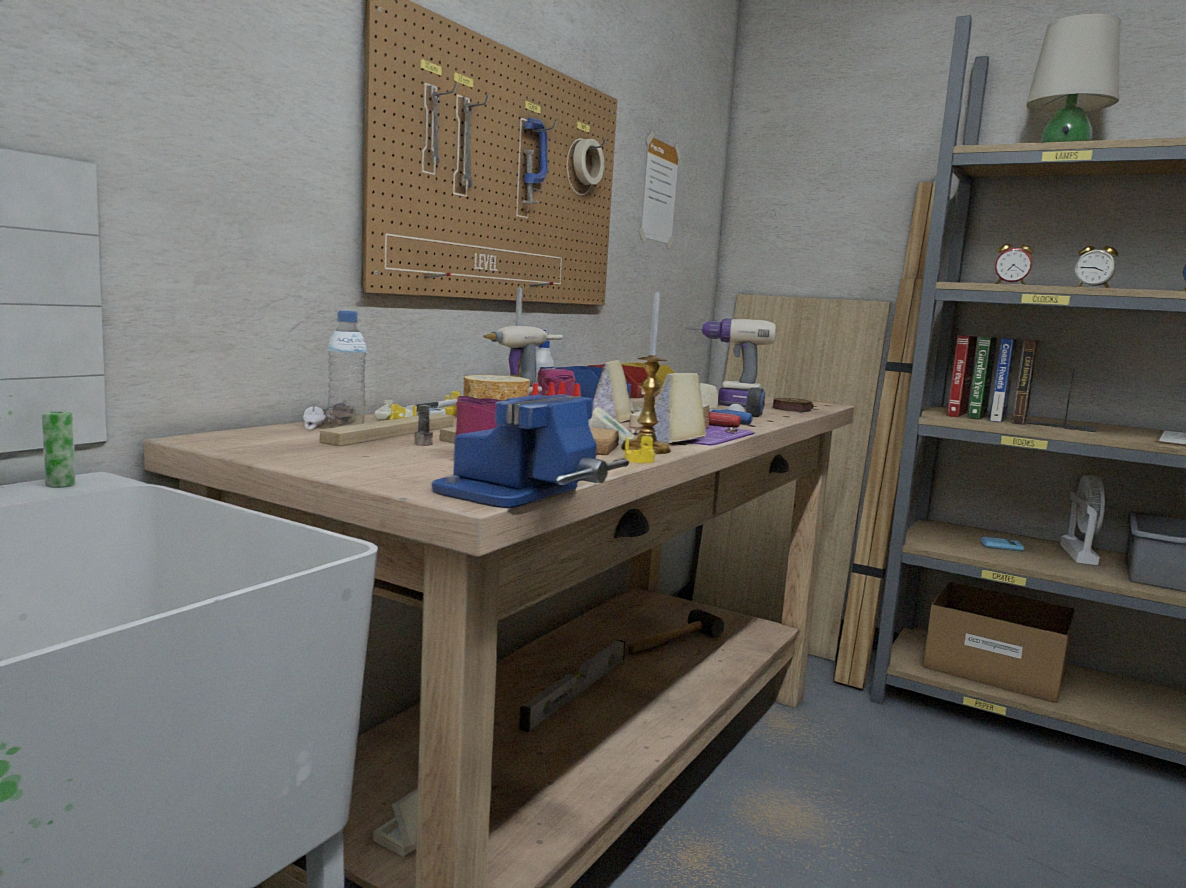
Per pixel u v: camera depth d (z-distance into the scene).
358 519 1.069
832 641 2.854
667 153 2.653
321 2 1.482
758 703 2.510
